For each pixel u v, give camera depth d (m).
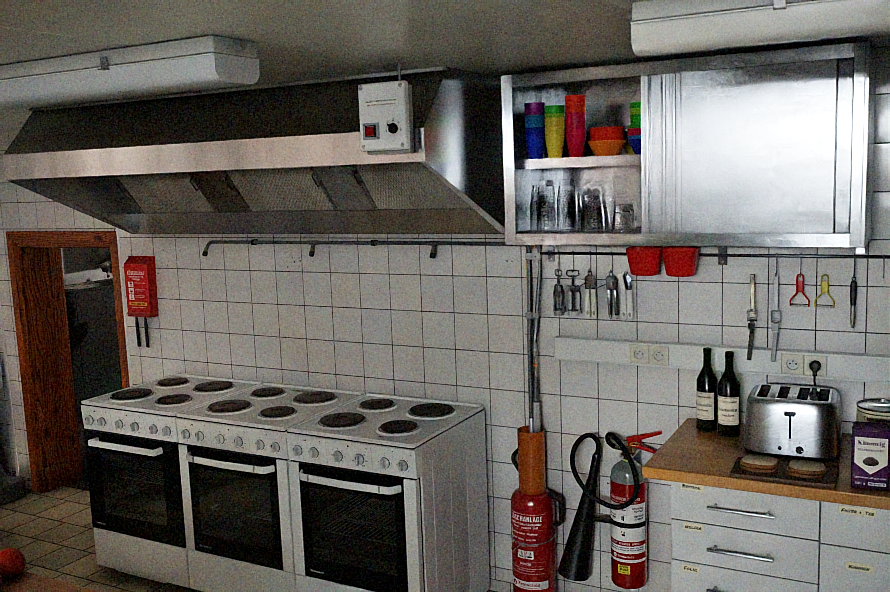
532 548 3.587
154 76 2.287
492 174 3.354
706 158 2.888
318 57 2.676
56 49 2.334
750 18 1.836
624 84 3.333
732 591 2.816
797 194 2.771
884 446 2.553
